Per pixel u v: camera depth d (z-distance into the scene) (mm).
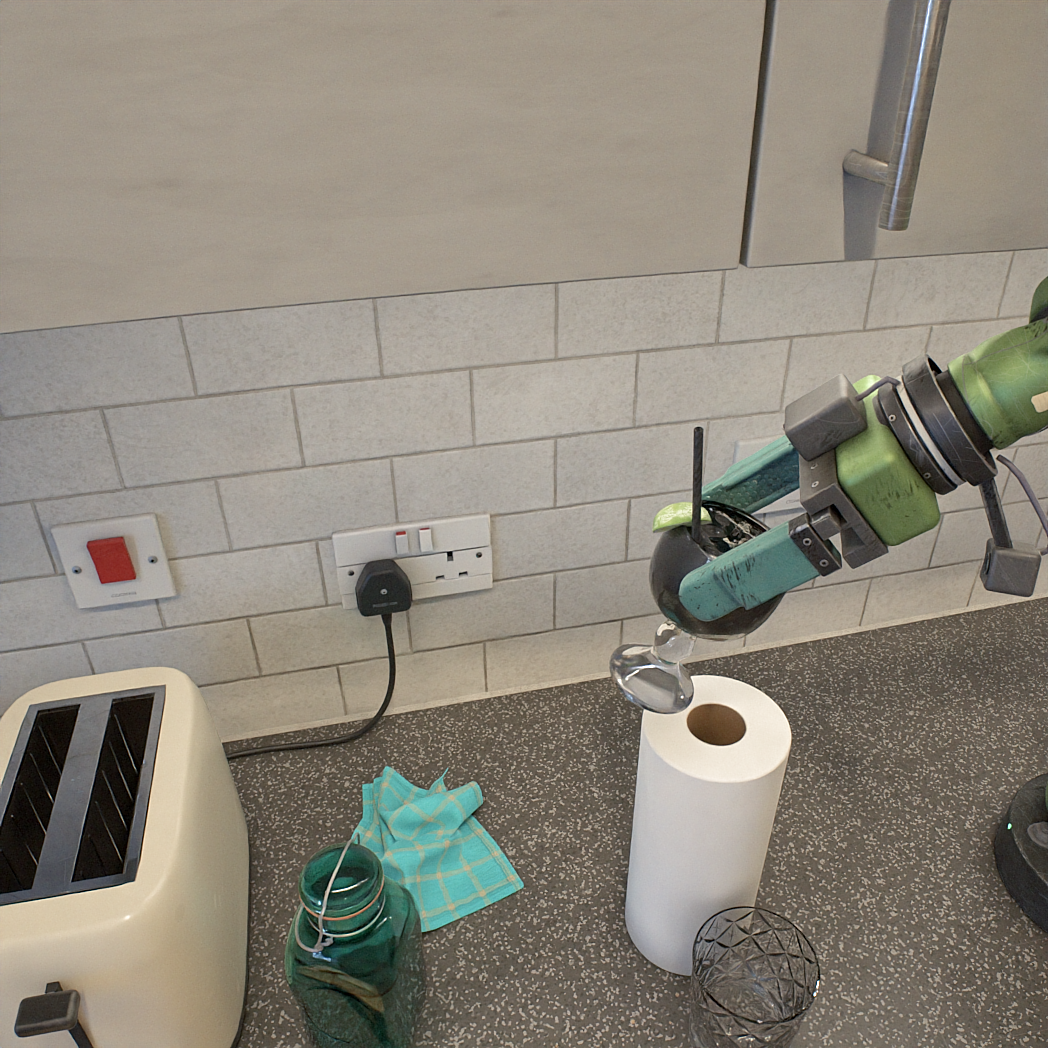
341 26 304
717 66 341
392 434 746
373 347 702
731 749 561
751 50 341
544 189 351
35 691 665
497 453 780
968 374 396
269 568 786
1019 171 396
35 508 705
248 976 661
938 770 828
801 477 431
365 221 342
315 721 893
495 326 717
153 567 748
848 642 995
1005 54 365
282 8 297
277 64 306
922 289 794
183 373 677
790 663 966
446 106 327
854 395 428
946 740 861
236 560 774
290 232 337
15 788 586
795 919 697
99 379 664
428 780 830
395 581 787
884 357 823
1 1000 493
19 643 766
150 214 322
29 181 306
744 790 545
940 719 887
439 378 730
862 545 420
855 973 656
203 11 292
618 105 341
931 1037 612
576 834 774
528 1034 622
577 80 332
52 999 482
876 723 884
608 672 952
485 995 648
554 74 329
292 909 712
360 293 356
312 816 794
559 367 750
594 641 925
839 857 747
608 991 649
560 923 699
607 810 797
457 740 874
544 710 909
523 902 716
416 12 308
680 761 553
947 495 936
